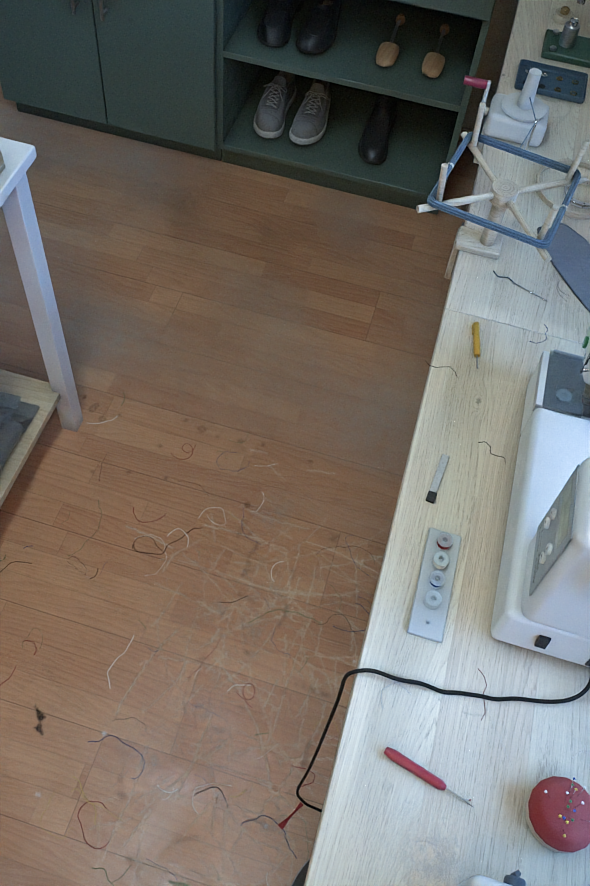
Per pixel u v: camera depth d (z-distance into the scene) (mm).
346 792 932
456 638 1039
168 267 2391
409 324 2329
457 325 1328
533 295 1375
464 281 1382
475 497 1154
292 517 1970
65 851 1553
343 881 883
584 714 997
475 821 924
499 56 2549
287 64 2292
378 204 2596
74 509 1945
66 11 2326
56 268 2361
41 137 2669
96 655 1759
